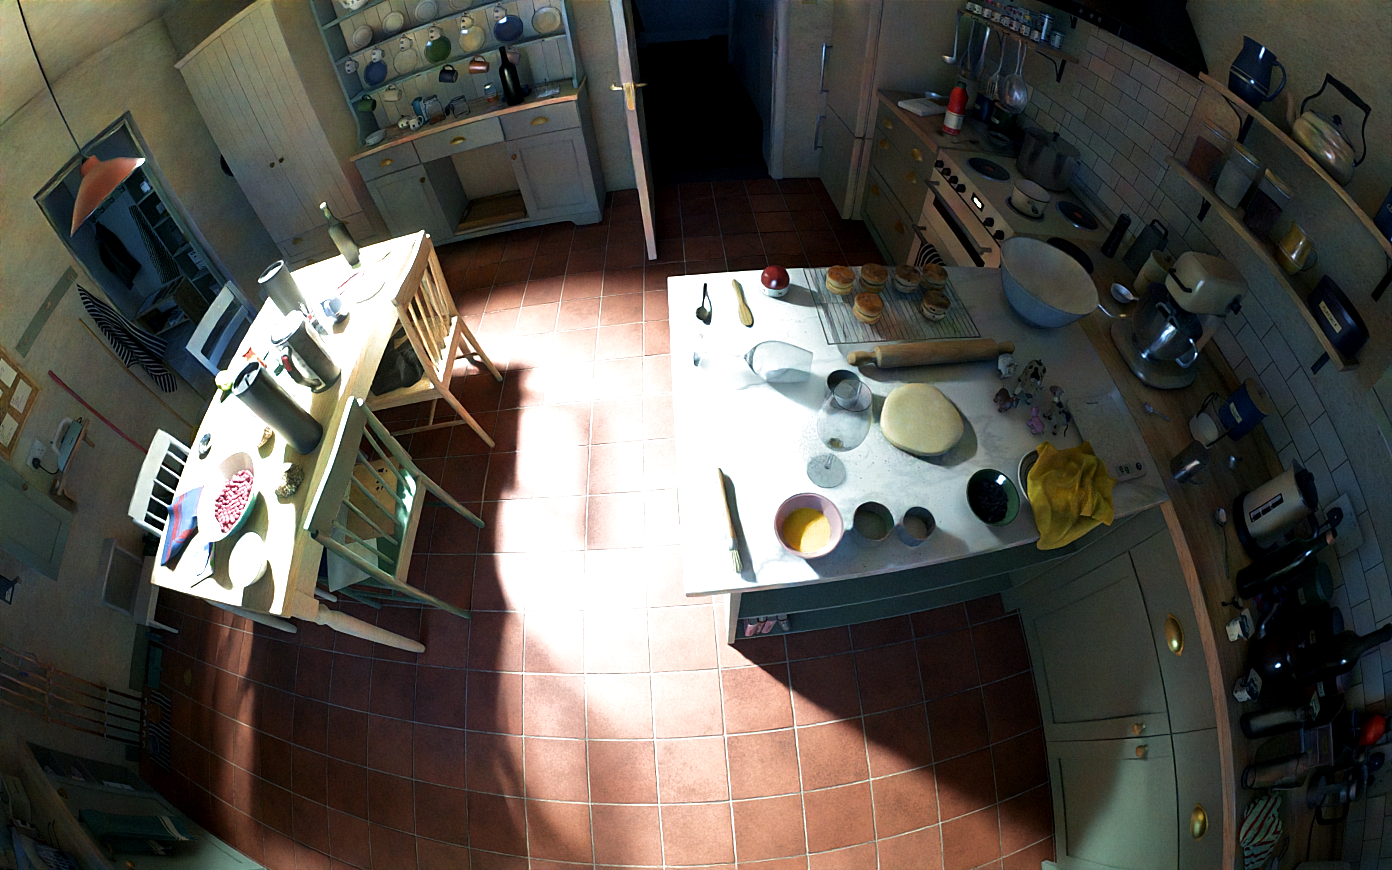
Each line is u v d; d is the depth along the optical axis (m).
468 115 2.155
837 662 1.436
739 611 1.083
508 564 1.682
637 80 2.110
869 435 0.869
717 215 2.836
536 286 2.549
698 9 5.373
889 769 1.212
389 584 1.173
